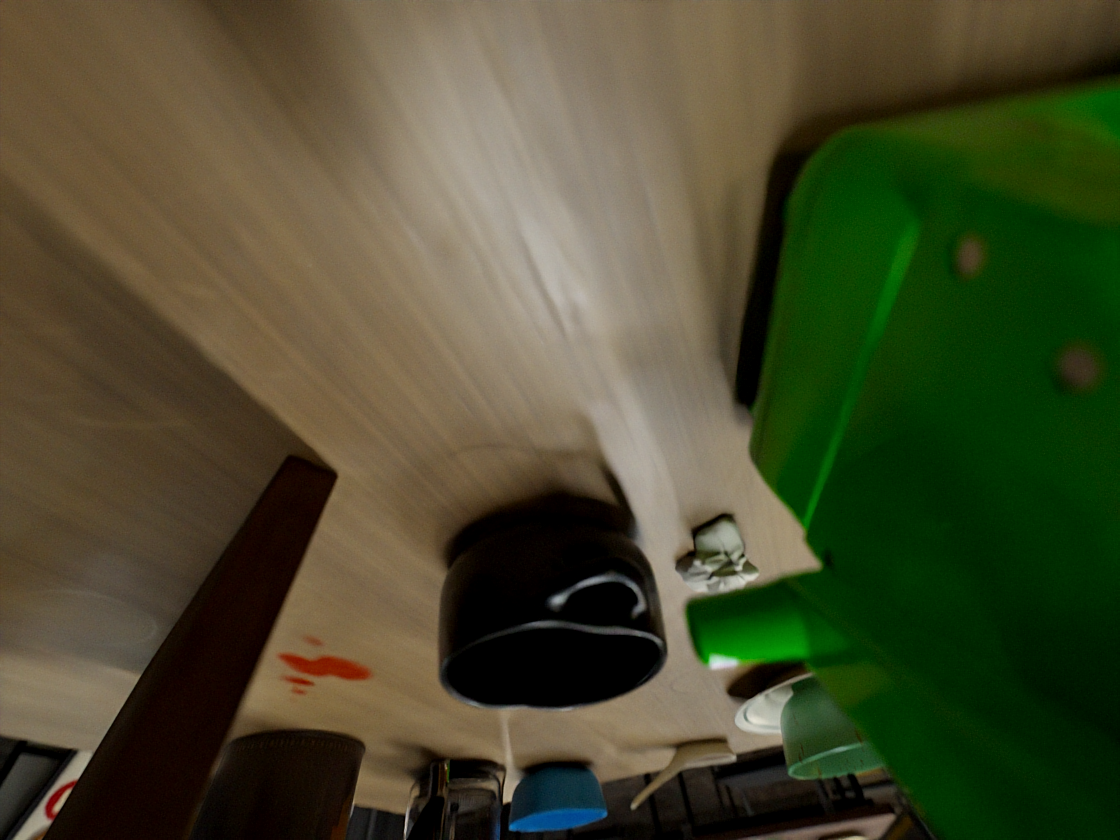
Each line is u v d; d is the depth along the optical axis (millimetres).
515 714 384
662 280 137
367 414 160
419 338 142
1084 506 59
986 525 74
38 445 155
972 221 68
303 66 97
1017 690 65
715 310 146
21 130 100
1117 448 54
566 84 104
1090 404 56
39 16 89
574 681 227
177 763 99
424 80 101
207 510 184
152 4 89
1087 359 57
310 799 333
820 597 101
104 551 195
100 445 158
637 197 121
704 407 173
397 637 272
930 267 76
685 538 231
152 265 121
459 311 138
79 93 97
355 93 101
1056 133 79
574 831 5680
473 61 99
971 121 86
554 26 97
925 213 75
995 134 80
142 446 160
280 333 137
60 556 194
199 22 91
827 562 130
